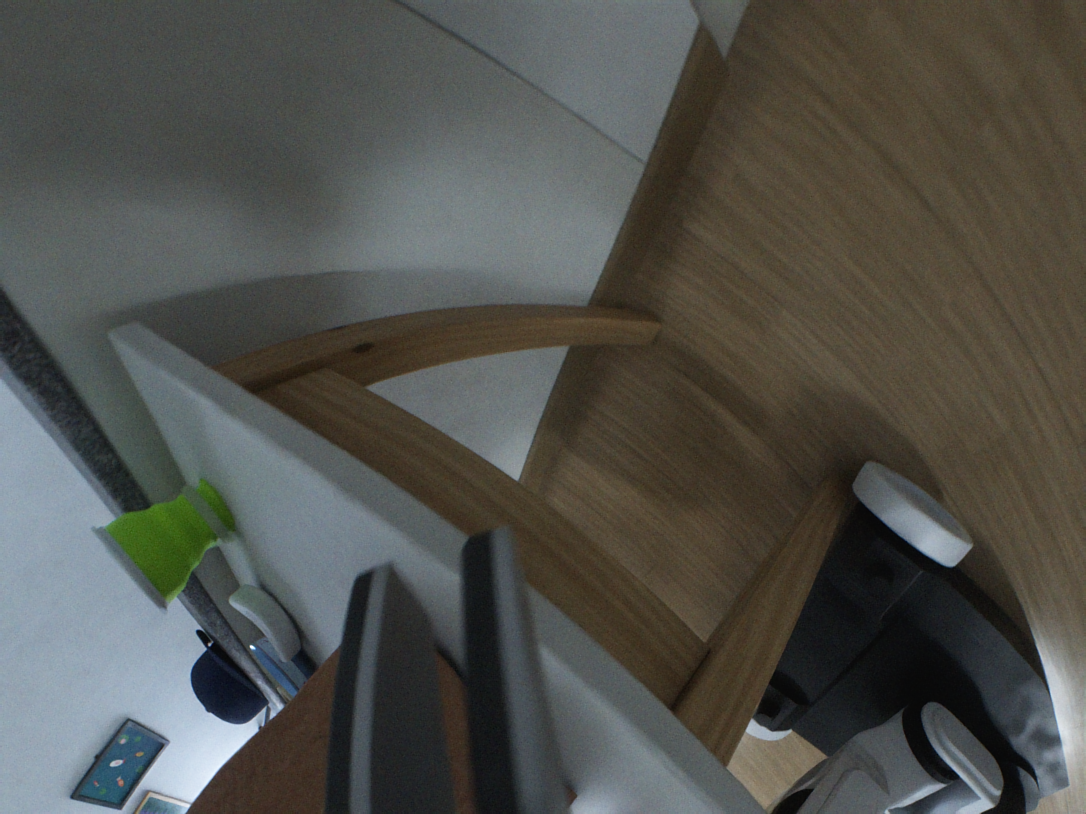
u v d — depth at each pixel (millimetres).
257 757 132
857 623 489
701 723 208
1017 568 340
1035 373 151
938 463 316
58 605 474
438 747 69
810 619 538
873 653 526
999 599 397
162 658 987
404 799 52
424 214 113
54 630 497
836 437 383
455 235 142
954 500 341
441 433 181
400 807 50
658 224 208
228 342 114
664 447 558
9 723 472
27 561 341
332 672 149
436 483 176
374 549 139
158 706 1103
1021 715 396
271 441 102
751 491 550
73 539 418
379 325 157
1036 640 389
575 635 149
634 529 760
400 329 164
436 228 128
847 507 470
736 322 301
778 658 249
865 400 309
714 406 444
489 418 449
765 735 817
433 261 156
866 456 380
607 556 215
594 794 225
